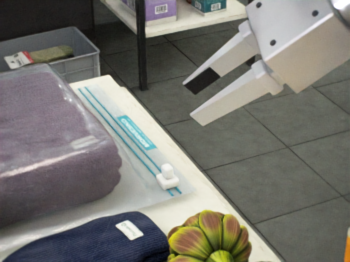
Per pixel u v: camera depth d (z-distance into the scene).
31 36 2.992
